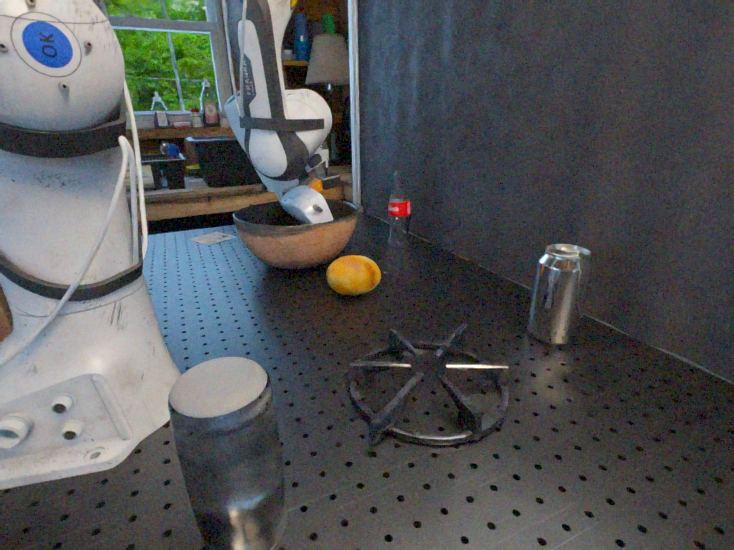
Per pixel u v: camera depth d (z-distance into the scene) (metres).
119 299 0.364
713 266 0.455
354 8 1.085
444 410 0.421
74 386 0.349
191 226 1.971
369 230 1.080
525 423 0.402
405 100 0.961
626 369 0.481
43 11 0.224
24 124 0.245
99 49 0.250
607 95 0.525
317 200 0.741
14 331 0.351
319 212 0.743
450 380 0.468
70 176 0.294
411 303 0.660
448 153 0.844
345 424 0.405
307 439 0.388
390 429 0.386
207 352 0.536
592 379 0.465
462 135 0.798
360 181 1.265
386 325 0.593
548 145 0.624
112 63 0.261
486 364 0.441
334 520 0.310
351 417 0.415
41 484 0.346
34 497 0.334
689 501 0.318
